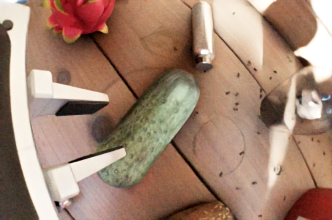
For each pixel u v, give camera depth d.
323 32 0.172
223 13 0.244
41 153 0.167
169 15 0.227
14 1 0.476
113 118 0.188
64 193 0.055
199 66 0.200
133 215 0.169
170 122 0.147
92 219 0.161
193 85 0.155
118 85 0.196
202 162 0.191
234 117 0.207
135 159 0.135
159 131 0.143
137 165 0.136
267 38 0.248
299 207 0.177
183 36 0.221
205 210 0.147
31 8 0.203
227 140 0.200
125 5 0.221
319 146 0.223
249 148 0.202
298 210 0.173
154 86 0.158
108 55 0.202
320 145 0.224
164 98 0.148
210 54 0.192
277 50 0.246
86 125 0.182
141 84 0.200
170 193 0.180
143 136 0.138
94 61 0.198
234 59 0.226
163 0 0.232
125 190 0.174
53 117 0.178
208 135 0.198
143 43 0.211
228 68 0.221
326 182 0.213
